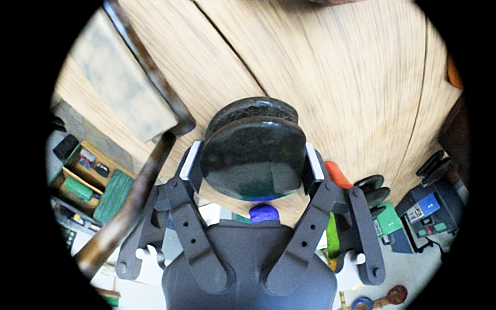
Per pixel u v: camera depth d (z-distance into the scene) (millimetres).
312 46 69
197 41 63
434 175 173
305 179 102
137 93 61
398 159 165
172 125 80
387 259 754
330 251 102
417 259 477
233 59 74
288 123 75
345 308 655
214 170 90
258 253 55
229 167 86
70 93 59
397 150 148
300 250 51
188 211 62
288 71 81
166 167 138
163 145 83
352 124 114
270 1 51
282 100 96
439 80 72
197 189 97
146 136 83
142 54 55
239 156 81
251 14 56
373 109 102
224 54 71
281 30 63
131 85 57
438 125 117
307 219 61
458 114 84
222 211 1910
